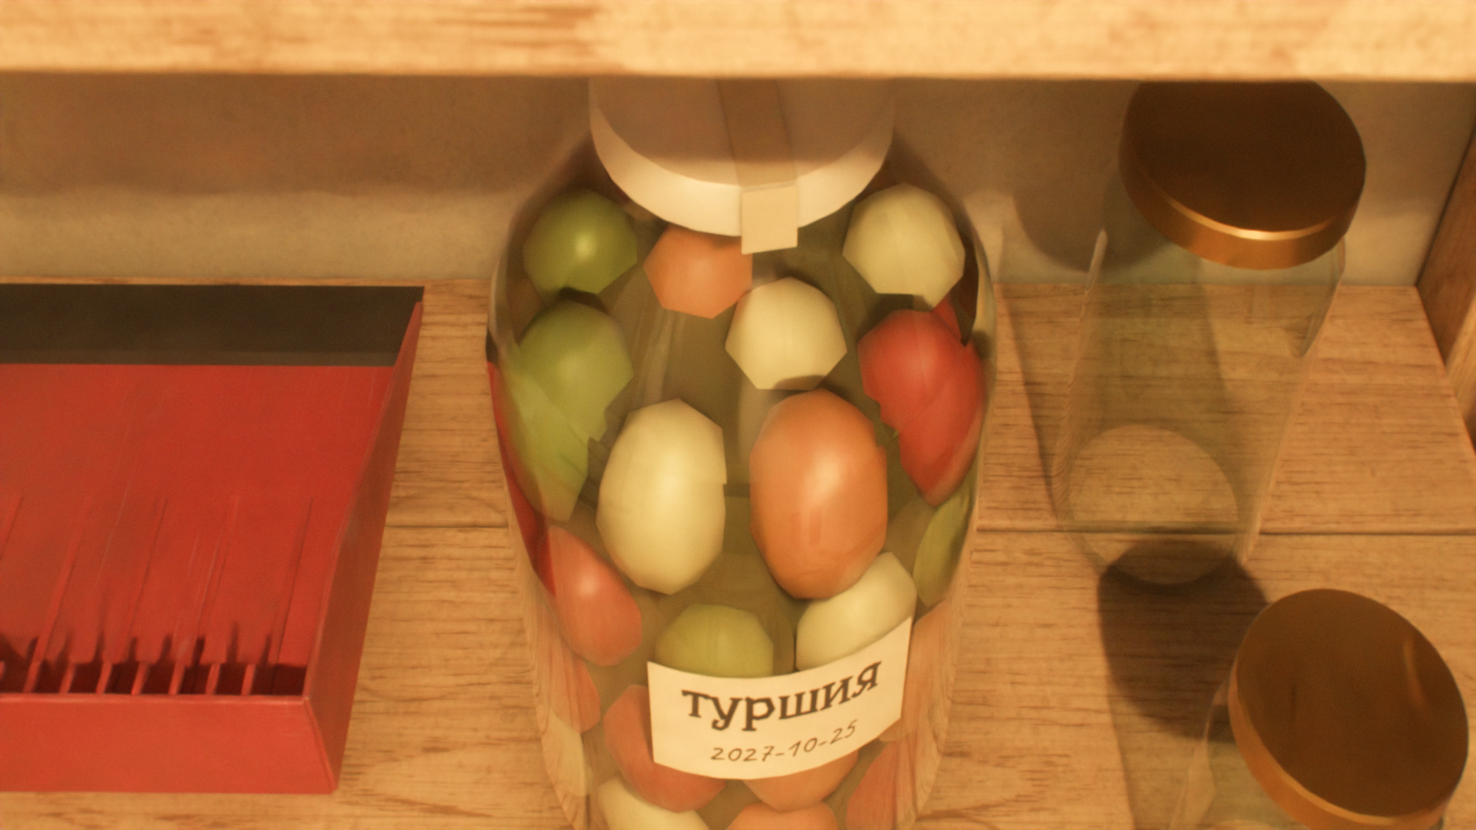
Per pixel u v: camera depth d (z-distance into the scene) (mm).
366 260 688
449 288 684
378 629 578
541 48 180
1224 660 570
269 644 570
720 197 362
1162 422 638
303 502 608
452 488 618
